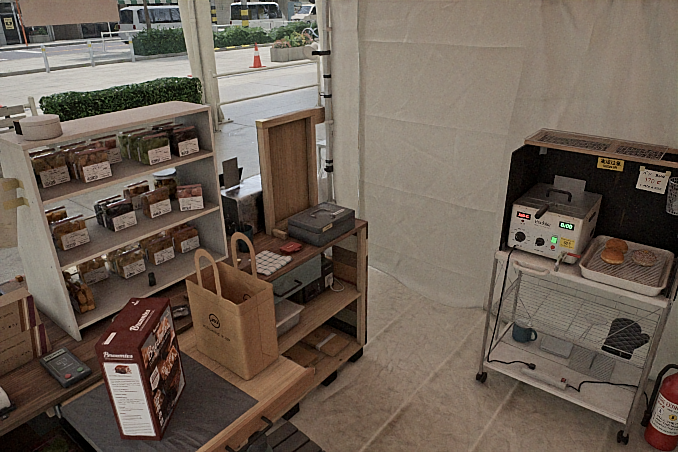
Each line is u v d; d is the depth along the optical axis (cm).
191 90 670.9
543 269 195.4
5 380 132.6
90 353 143.2
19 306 133.8
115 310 155.9
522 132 243.7
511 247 210.0
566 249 193.1
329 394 232.4
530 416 217.3
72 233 148.4
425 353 258.4
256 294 129.7
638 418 214.4
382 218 322.3
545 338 244.8
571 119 223.6
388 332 275.3
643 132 204.9
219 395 130.6
